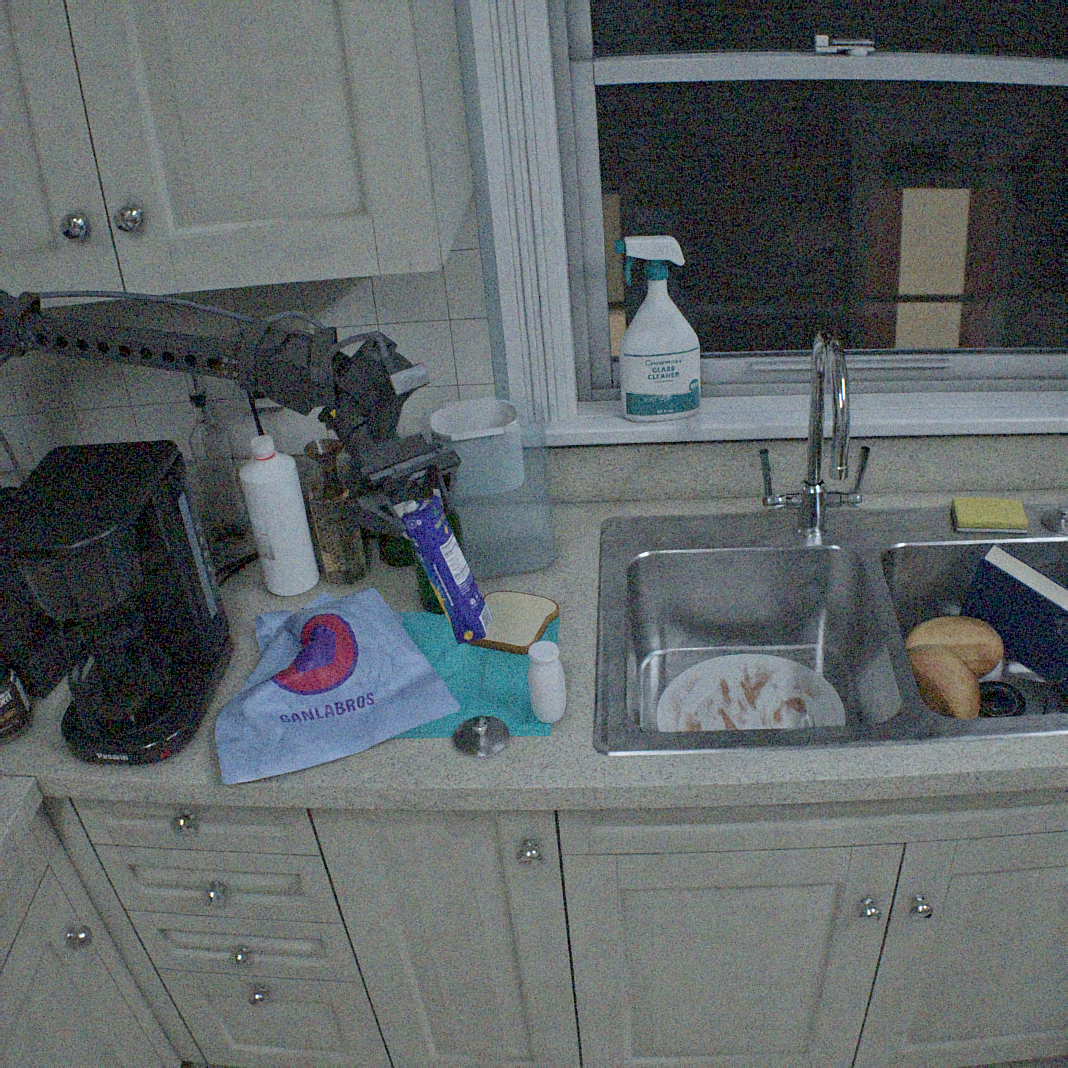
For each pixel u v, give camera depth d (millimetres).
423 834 1453
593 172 1600
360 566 1677
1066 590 1506
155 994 1737
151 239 1285
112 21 1138
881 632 1490
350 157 1227
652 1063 1736
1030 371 1713
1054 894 1457
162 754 1371
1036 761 1252
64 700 1497
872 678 1530
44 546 1201
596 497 1808
